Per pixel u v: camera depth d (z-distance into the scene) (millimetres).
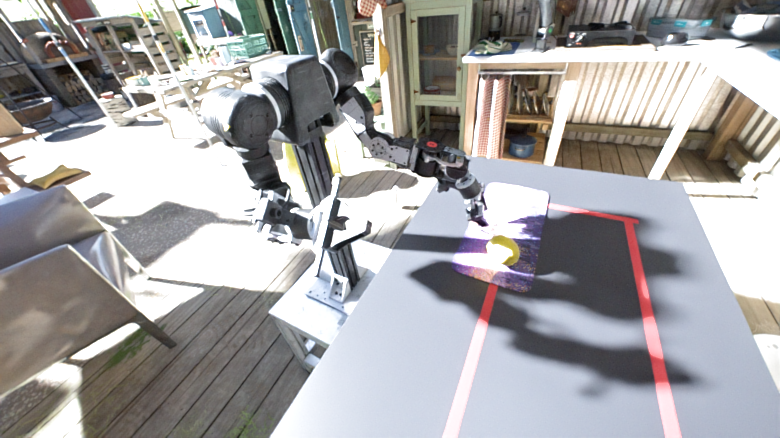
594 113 2552
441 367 598
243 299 1685
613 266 750
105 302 1194
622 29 1719
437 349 628
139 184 2959
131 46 4918
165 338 1443
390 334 665
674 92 2257
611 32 1715
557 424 505
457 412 533
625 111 2463
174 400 1287
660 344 591
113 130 4470
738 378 532
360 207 2275
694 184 2093
